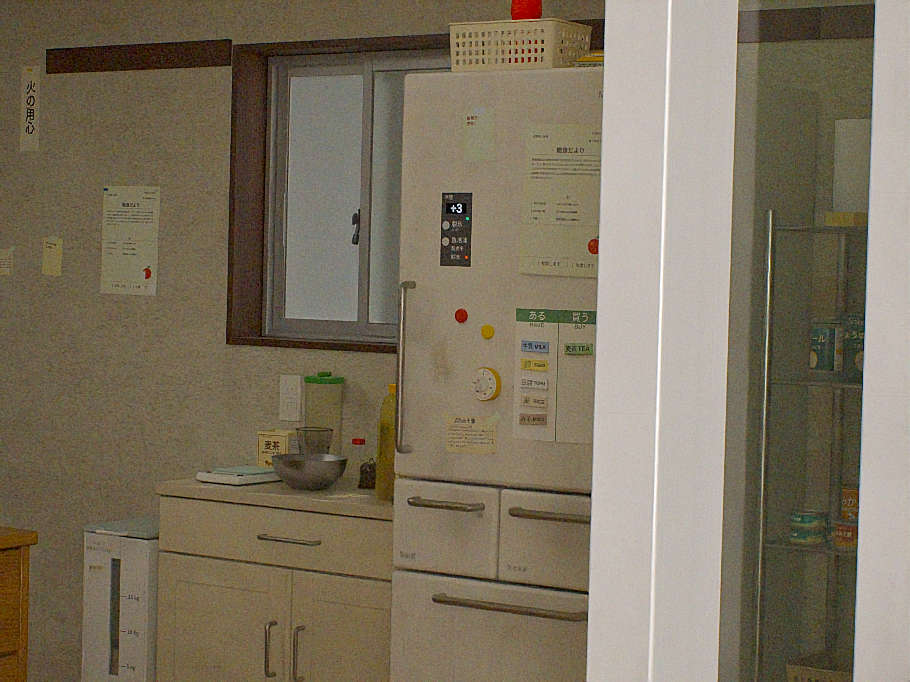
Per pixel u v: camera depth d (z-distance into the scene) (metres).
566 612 4.043
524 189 4.124
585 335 4.051
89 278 5.788
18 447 5.956
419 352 4.278
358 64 5.416
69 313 5.834
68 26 5.822
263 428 5.437
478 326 4.195
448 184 4.232
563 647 4.091
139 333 5.683
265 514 4.858
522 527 4.142
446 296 4.238
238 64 5.461
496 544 4.188
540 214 4.102
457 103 4.217
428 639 4.276
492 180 4.171
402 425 4.260
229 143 5.491
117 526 5.158
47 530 5.894
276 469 4.935
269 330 5.581
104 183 5.751
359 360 5.255
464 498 4.221
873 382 0.701
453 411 4.232
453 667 4.242
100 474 5.773
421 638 4.286
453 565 4.238
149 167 5.655
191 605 4.993
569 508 4.079
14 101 5.948
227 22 5.490
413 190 4.281
